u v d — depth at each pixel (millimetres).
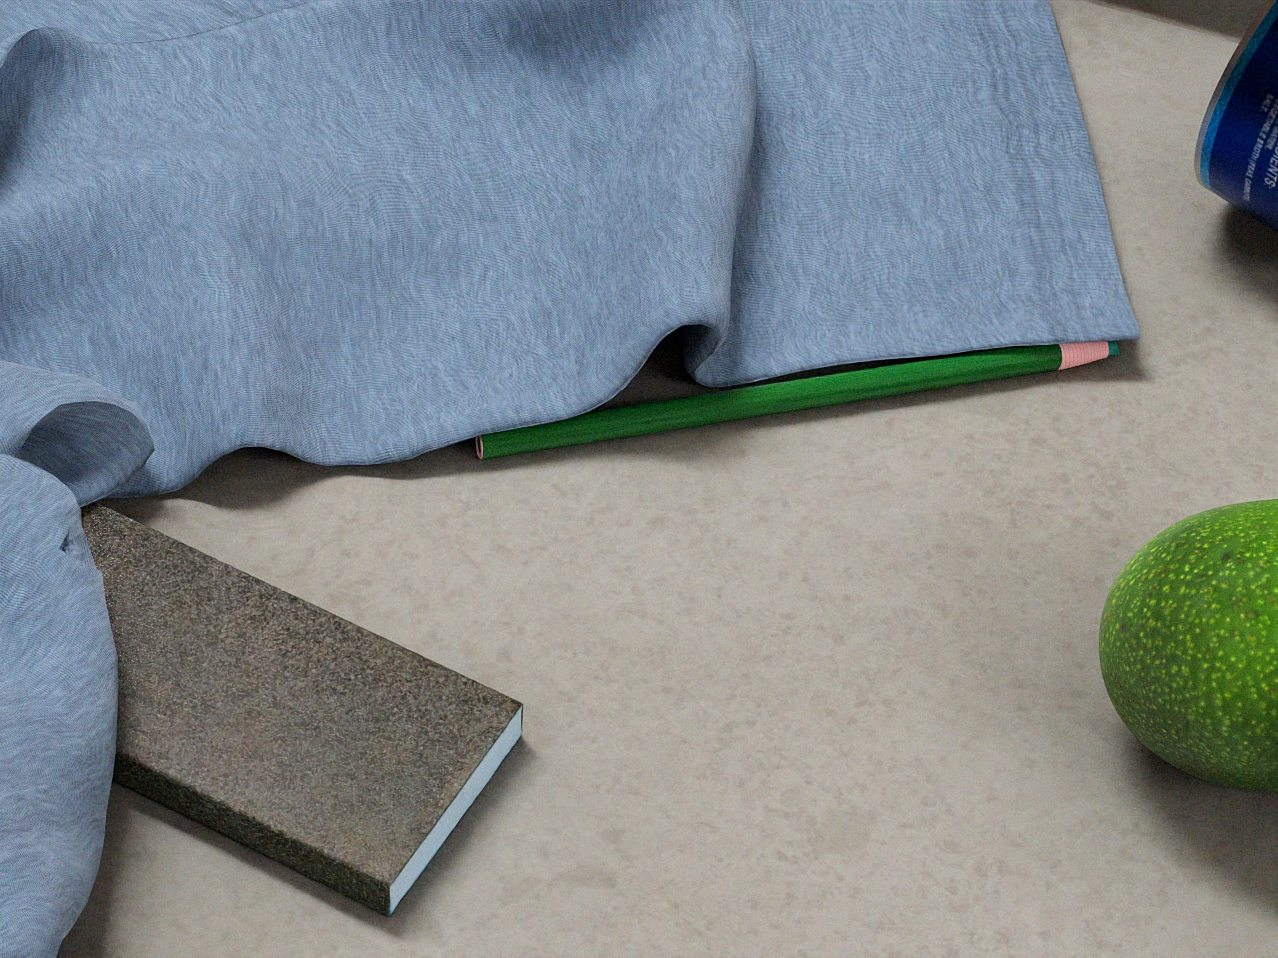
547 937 740
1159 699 743
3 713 718
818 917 747
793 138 912
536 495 826
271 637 775
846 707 787
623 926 743
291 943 735
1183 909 754
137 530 794
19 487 763
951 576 816
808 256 882
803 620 804
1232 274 893
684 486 831
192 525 814
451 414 831
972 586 814
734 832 761
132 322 842
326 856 736
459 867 751
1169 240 900
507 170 896
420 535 815
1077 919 751
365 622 796
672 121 878
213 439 811
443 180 888
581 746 775
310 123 896
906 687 792
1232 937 750
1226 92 855
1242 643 729
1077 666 800
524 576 809
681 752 776
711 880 752
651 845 758
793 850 759
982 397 857
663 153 869
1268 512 748
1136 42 954
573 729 778
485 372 844
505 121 906
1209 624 732
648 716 782
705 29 906
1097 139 925
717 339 830
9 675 736
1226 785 757
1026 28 948
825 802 768
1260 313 883
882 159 908
